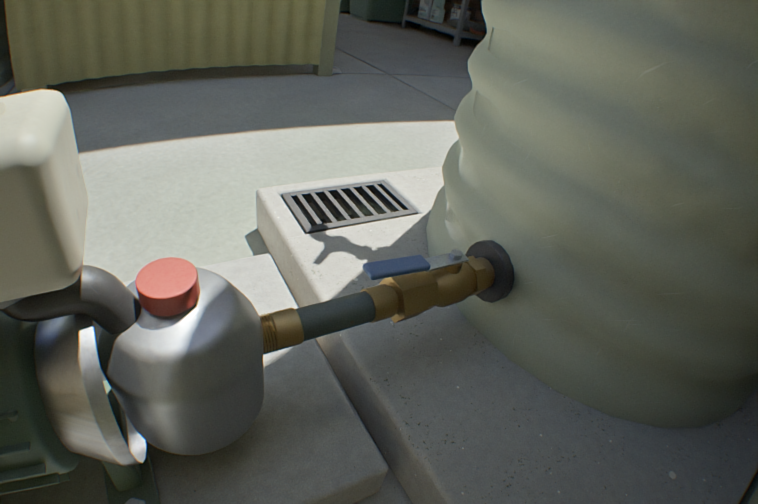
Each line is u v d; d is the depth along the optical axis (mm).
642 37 254
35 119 148
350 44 2370
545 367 420
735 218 259
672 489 327
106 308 225
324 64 1602
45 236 156
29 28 976
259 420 370
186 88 1319
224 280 296
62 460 217
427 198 726
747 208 249
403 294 366
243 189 819
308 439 363
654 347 339
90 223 658
